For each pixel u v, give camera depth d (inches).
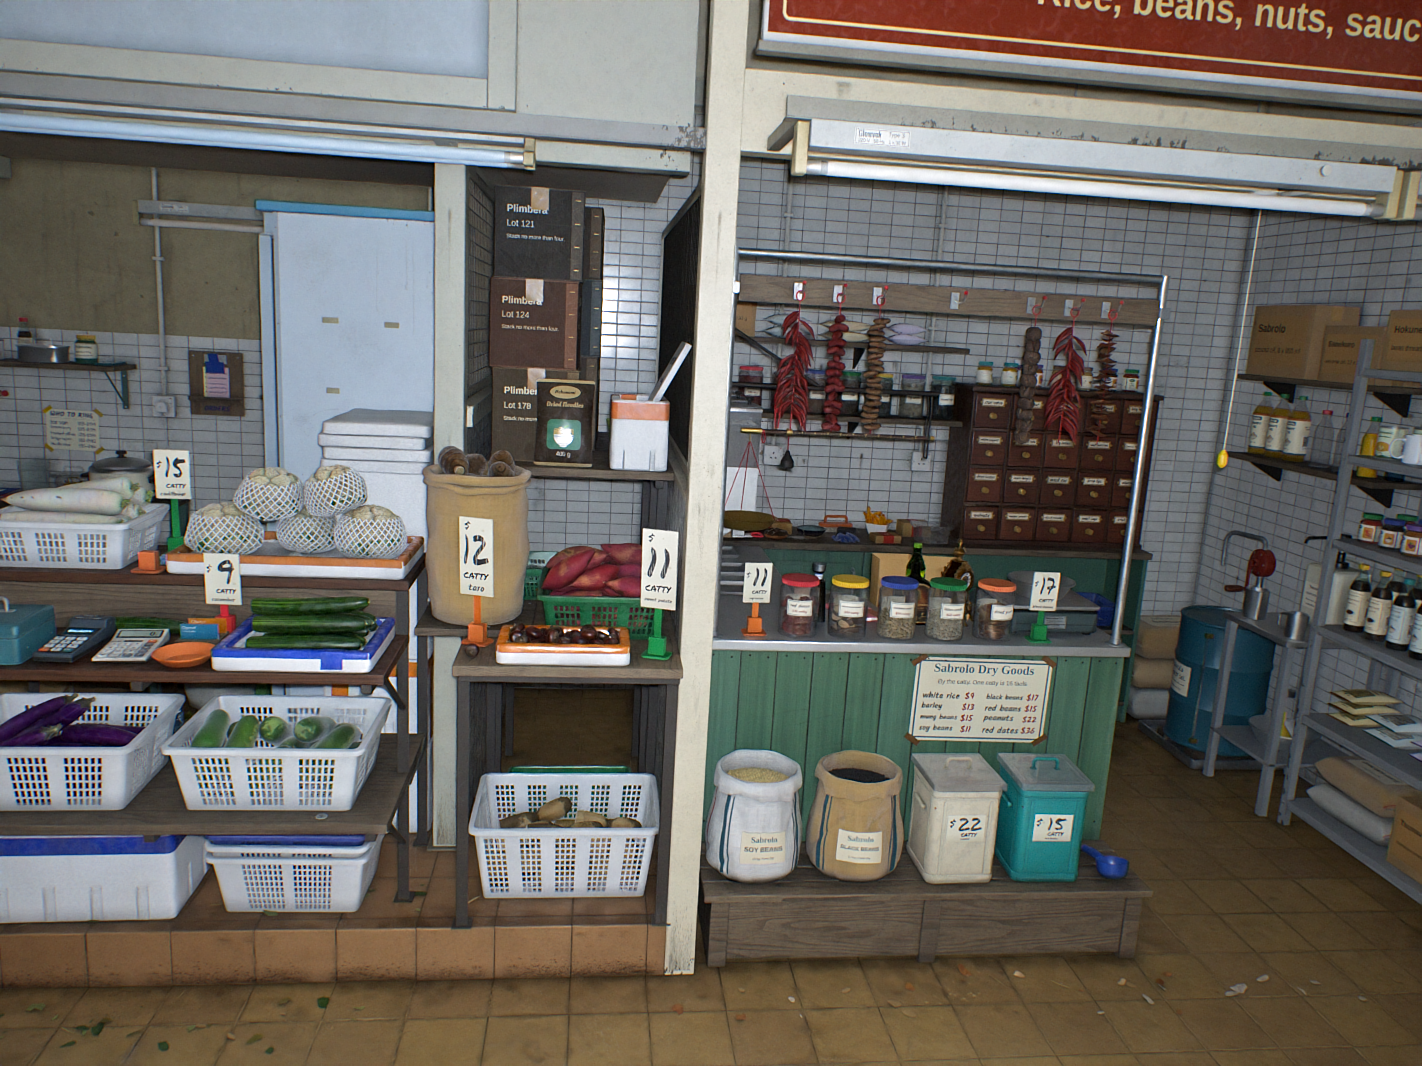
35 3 97.51
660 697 127.44
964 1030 102.83
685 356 115.16
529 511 183.02
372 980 105.10
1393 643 135.05
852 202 178.71
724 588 144.29
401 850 108.27
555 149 106.35
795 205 177.71
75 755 93.20
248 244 168.96
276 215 123.80
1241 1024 106.17
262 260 124.74
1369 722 143.59
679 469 118.84
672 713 103.24
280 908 105.93
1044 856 114.36
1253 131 98.08
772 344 182.03
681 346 118.26
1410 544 132.61
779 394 109.50
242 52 100.34
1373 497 151.09
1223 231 187.29
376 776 105.38
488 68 101.95
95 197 164.97
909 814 123.02
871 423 110.98
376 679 92.07
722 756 118.78
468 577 100.98
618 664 97.69
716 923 109.59
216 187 166.70
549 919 107.38
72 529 99.36
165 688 173.92
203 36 99.68
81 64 97.79
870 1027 102.48
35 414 170.43
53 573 98.83
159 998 100.79
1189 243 187.01
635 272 176.88
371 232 125.44
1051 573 120.48
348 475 105.07
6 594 98.64
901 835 113.62
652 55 104.88
